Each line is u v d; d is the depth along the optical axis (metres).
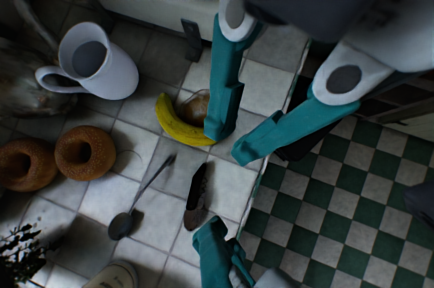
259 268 1.029
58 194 0.255
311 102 0.057
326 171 1.049
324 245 1.014
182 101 0.254
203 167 0.229
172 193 0.243
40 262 0.219
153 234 0.240
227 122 0.091
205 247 0.078
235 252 0.111
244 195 0.235
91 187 0.253
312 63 1.114
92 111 0.263
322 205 1.035
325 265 1.004
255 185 0.235
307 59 1.118
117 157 0.254
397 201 1.006
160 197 0.244
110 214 0.247
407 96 0.789
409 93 0.790
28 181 0.226
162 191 0.244
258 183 0.234
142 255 0.239
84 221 0.249
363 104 1.001
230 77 0.074
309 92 0.057
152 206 0.243
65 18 0.281
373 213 1.009
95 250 0.244
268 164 1.078
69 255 0.246
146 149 0.251
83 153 0.258
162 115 0.223
